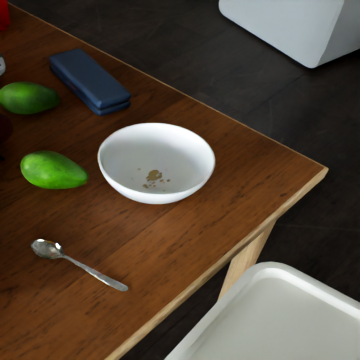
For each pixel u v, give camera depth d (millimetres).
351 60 2347
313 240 1715
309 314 748
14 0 2429
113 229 800
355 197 1845
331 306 758
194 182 845
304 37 2199
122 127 938
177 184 851
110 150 847
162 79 2161
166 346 1451
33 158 800
